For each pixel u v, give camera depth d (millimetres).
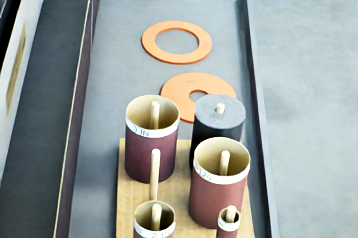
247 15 1519
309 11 3198
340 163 2517
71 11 1486
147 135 1081
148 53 1418
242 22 1545
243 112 1131
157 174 1051
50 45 1393
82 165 1177
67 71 1344
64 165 971
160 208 951
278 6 3190
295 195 2375
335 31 3112
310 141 2578
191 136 1266
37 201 1106
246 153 1077
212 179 1032
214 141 1087
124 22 1484
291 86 2791
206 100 1139
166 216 988
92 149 1207
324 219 2316
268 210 1128
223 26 1524
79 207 1111
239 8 1583
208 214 1078
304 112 2690
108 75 1353
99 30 1452
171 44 1452
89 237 1071
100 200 1128
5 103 1134
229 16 1555
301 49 2979
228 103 1141
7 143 1168
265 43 2972
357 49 3038
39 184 1132
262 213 1159
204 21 1528
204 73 1391
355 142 2609
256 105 1317
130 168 1139
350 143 2601
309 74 2863
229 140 1088
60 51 1384
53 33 1422
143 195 1126
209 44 1461
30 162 1163
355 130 2657
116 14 1500
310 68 2893
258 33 3017
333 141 2596
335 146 2578
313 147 2557
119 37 1444
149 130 1075
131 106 1121
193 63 1418
